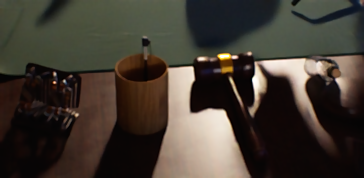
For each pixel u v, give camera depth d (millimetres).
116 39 1754
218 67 1613
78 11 1839
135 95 1473
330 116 1560
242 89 1623
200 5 1860
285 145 1495
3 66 1675
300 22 1808
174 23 1803
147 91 1470
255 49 1727
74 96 1544
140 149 1486
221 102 1591
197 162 1460
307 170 1445
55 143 1498
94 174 1435
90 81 1642
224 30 1782
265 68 1677
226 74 1607
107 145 1494
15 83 1636
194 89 1623
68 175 1433
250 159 1466
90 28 1786
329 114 1556
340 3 1869
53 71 1531
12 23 1797
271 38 1759
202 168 1448
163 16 1824
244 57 1622
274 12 1839
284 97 1604
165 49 1726
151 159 1465
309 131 1526
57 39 1754
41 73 1536
